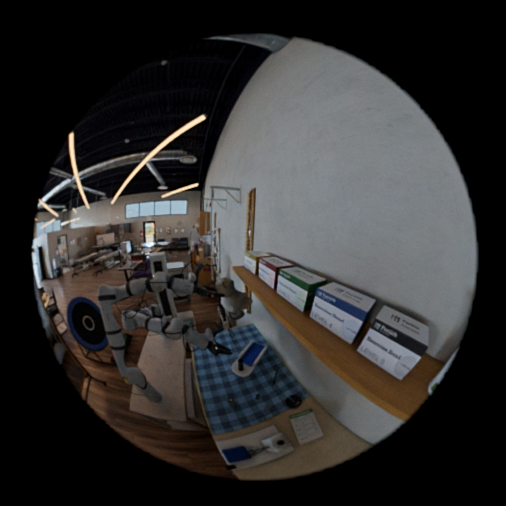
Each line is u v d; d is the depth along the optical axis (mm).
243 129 1096
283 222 670
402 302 191
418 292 149
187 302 2604
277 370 635
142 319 451
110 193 5102
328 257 439
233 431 237
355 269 342
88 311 767
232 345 846
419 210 136
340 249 391
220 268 2428
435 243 103
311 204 488
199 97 1647
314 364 468
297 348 590
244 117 1054
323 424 224
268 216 799
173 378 530
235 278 1542
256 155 875
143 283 453
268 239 819
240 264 1340
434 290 101
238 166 1270
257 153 857
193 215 8624
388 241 238
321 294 313
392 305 219
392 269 229
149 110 1391
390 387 68
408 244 182
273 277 525
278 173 660
